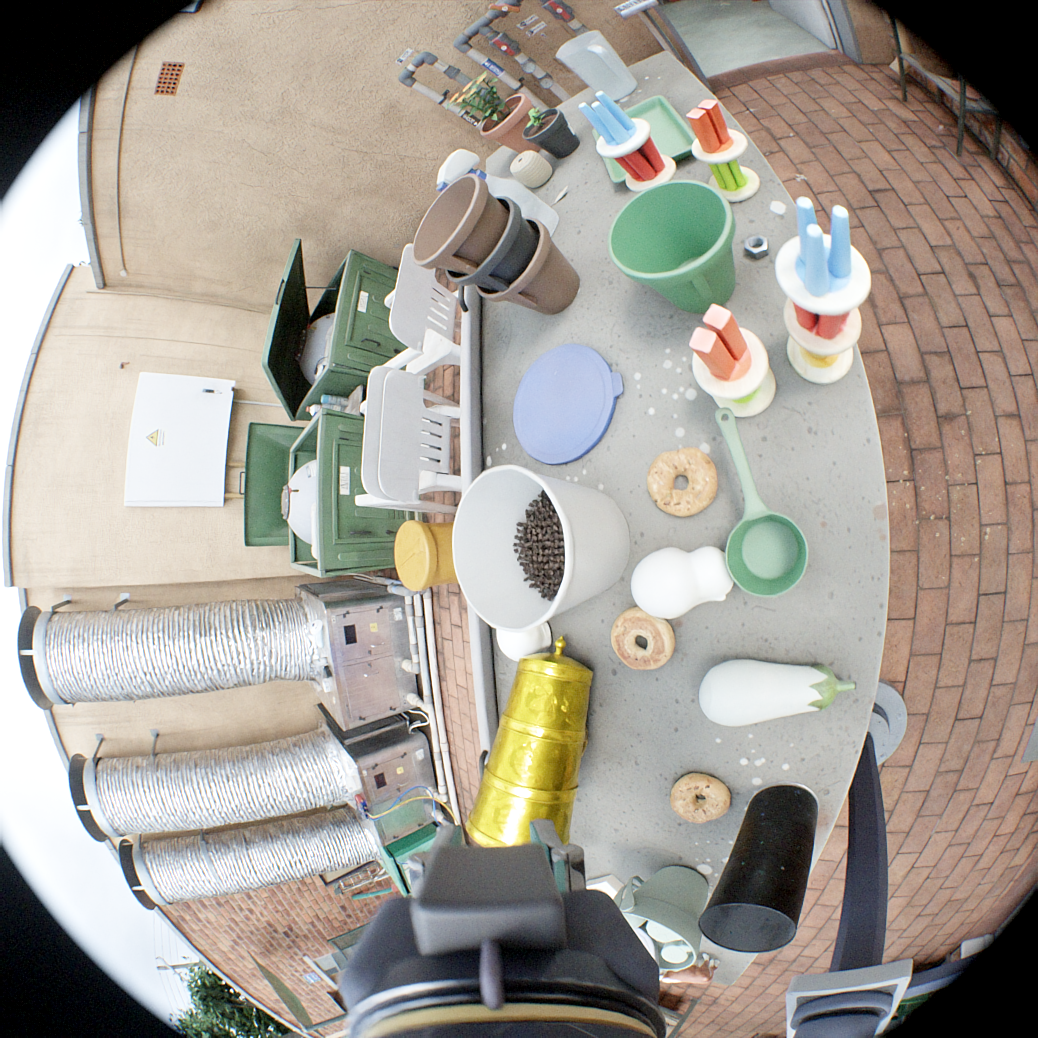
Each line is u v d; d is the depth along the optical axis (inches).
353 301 73.07
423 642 87.93
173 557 72.41
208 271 64.04
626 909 10.99
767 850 8.07
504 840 12.61
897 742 22.76
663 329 16.37
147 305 56.97
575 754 15.62
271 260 71.93
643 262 14.17
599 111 8.53
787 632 12.71
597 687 19.43
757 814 10.62
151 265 47.82
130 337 54.70
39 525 33.85
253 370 92.39
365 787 75.70
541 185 21.74
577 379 19.69
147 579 64.82
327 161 45.35
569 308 20.44
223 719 82.70
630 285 17.44
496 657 25.34
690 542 15.97
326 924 79.85
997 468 16.84
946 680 20.54
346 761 82.16
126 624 50.45
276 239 64.48
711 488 14.40
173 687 56.40
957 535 21.38
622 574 18.47
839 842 25.01
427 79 30.55
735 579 12.31
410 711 100.84
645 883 13.79
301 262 70.61
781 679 11.20
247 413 92.08
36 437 31.09
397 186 59.40
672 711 16.24
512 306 23.95
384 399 41.58
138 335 57.04
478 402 25.71
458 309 81.88
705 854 13.69
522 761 14.77
